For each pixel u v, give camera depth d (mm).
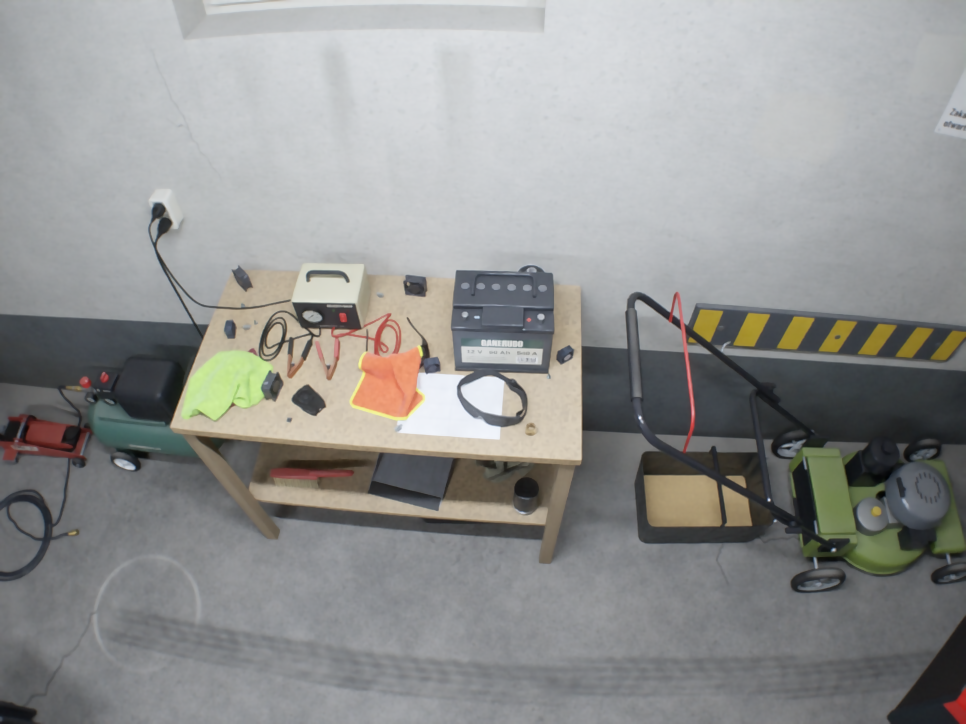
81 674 1876
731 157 1440
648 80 1298
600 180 1532
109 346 2264
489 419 1546
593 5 1169
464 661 1999
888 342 1915
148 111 1405
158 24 1212
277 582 2135
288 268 1858
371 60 1299
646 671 1979
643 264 1756
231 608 2069
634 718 1888
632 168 1494
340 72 1324
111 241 1789
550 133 1432
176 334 2169
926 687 1770
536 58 1277
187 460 2403
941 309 1791
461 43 1258
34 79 1306
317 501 2029
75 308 2079
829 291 1779
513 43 1252
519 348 1580
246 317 1756
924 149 1339
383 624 2064
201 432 1546
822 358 2043
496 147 1474
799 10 1119
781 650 2004
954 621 2019
